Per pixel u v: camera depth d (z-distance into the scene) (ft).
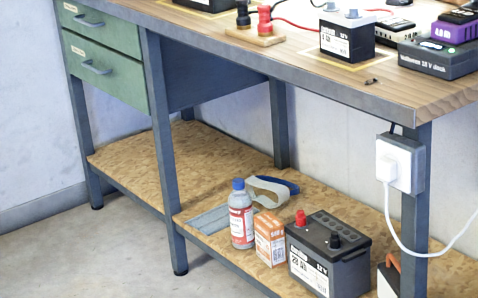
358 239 6.409
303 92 8.420
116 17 7.534
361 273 6.508
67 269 8.648
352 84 4.923
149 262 8.651
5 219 9.372
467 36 4.970
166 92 7.676
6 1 8.594
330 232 6.552
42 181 9.552
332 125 8.200
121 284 8.314
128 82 7.784
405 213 5.089
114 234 9.241
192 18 6.524
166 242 8.997
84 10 8.078
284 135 8.624
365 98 4.822
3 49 8.744
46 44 9.028
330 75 5.094
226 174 8.770
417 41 5.066
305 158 8.781
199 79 7.864
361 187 8.142
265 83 8.941
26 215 9.523
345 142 8.116
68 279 8.472
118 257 8.789
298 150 8.841
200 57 7.787
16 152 9.228
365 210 7.844
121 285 8.297
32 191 9.514
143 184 8.703
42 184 9.565
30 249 9.080
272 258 7.005
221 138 9.642
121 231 9.291
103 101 9.708
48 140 9.427
